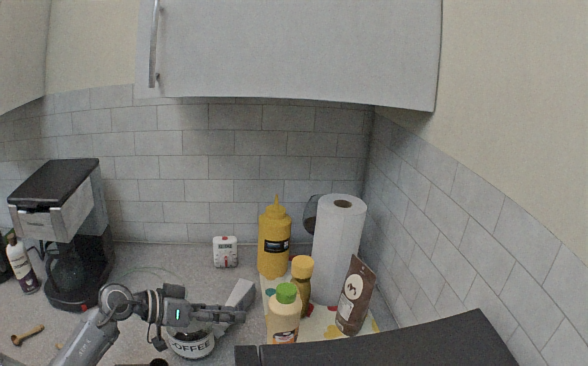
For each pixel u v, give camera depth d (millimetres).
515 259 391
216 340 699
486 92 463
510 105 404
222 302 827
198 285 879
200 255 1012
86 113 836
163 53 522
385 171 899
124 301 450
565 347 229
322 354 363
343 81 591
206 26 515
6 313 556
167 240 1048
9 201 532
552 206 319
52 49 723
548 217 326
